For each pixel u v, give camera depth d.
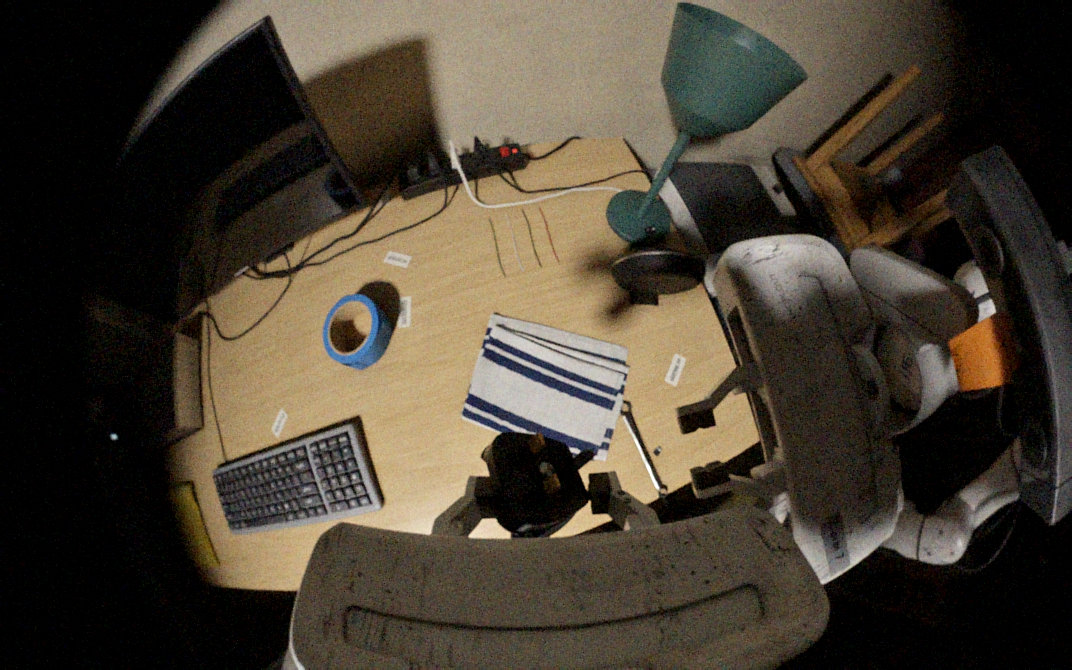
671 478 0.444
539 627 0.068
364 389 0.379
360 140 0.364
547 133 0.561
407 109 0.359
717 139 0.715
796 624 0.054
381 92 0.298
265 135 0.133
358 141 0.363
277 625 0.561
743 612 0.070
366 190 0.440
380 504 0.339
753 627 0.062
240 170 0.140
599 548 0.098
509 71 0.372
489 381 0.413
